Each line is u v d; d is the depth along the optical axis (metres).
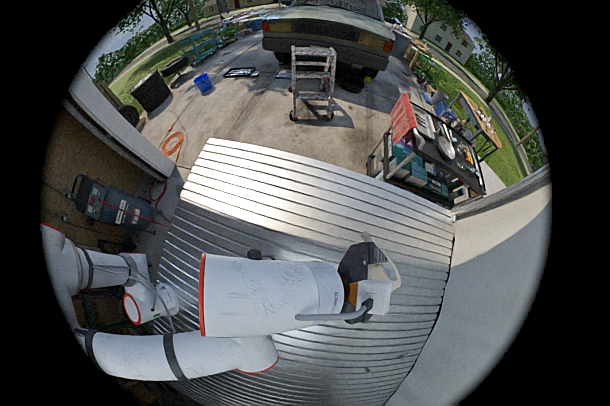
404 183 0.932
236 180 0.588
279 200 0.567
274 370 0.390
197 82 1.689
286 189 0.591
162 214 1.369
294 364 0.398
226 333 0.088
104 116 0.426
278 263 0.146
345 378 0.365
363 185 0.584
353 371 0.376
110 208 0.687
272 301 0.109
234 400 0.304
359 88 1.748
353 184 0.585
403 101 0.615
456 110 2.058
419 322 0.423
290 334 0.439
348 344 0.421
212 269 0.103
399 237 0.529
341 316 0.107
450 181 0.911
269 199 0.568
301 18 0.938
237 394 0.323
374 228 0.540
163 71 1.681
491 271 0.233
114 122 0.556
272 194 0.573
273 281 0.120
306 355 0.411
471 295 0.285
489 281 0.223
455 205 0.840
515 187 0.158
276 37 1.288
